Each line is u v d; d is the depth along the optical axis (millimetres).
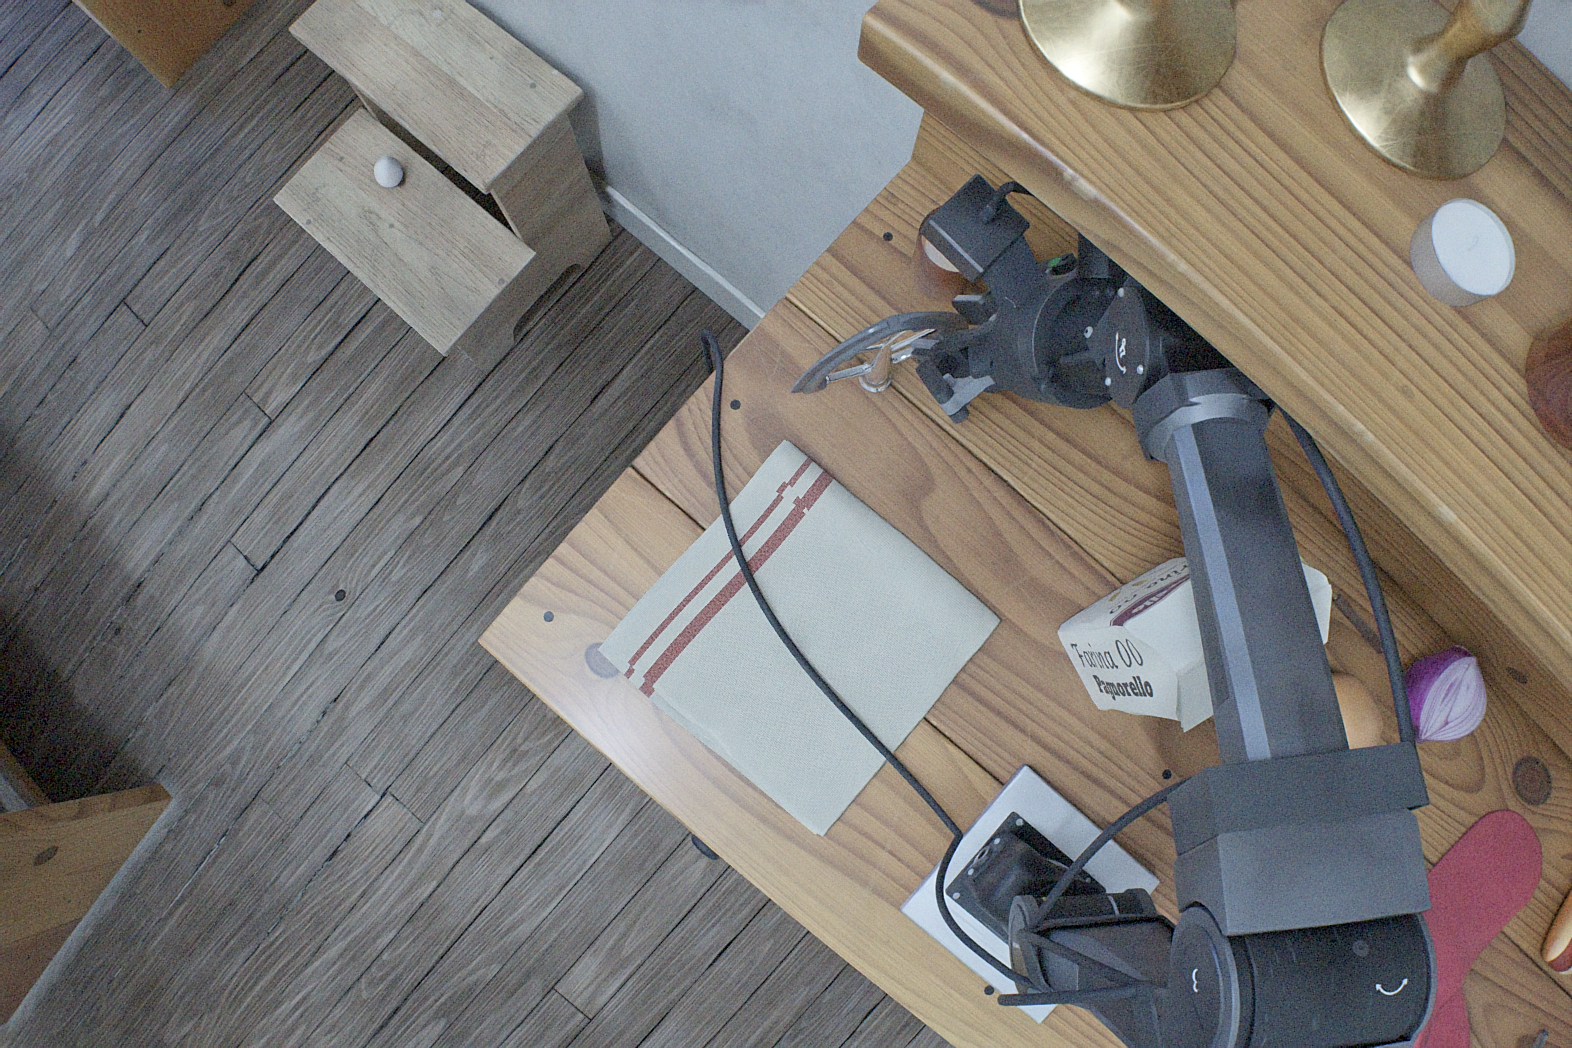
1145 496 781
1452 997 727
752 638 757
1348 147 346
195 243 1716
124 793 1480
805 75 856
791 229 1207
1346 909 320
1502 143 349
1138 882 733
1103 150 342
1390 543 735
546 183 1394
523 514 1671
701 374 1706
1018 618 768
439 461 1678
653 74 1090
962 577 771
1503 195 346
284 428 1679
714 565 762
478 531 1666
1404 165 342
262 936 1574
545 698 753
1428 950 315
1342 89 343
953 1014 731
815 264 797
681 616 757
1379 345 337
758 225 1278
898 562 759
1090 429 787
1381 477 346
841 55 786
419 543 1661
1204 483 405
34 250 1709
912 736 756
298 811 1602
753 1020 1581
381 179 1439
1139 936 530
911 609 760
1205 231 340
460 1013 1569
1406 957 314
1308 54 350
